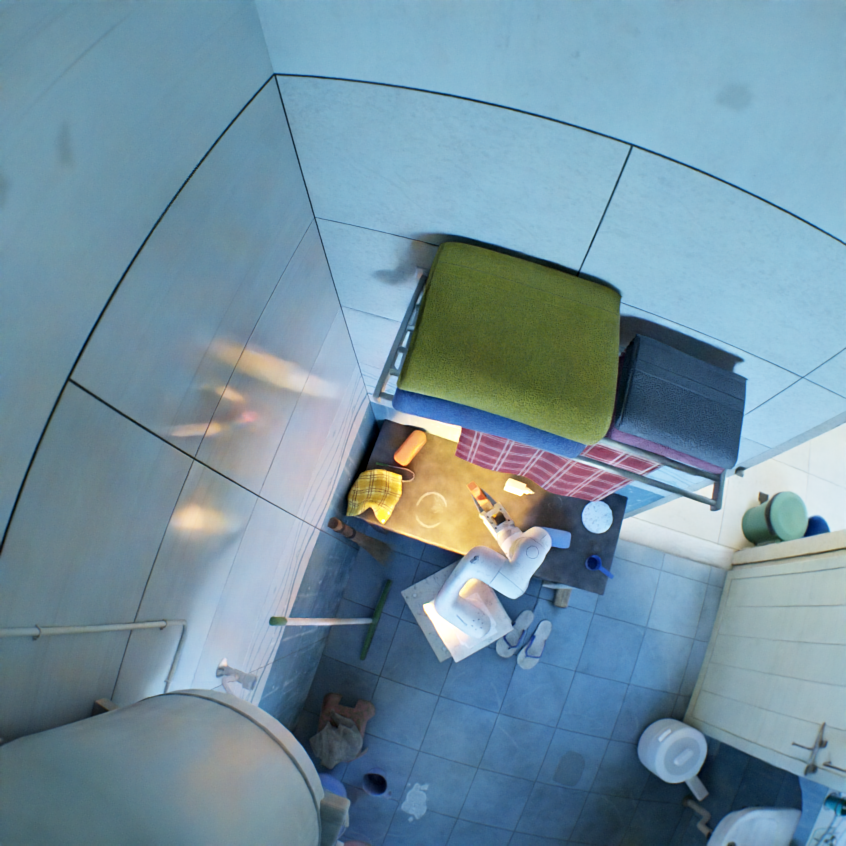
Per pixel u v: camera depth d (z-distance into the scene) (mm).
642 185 524
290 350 911
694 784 1863
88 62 273
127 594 586
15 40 199
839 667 1234
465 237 743
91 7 242
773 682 1566
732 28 297
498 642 2253
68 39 242
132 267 438
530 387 667
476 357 681
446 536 1675
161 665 720
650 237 599
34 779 267
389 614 2313
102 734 358
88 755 307
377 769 2046
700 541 2375
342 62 489
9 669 370
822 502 2418
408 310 851
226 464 794
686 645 2224
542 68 427
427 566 2380
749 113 371
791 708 1383
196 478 707
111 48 287
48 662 435
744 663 1826
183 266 521
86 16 244
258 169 590
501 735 2126
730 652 1976
